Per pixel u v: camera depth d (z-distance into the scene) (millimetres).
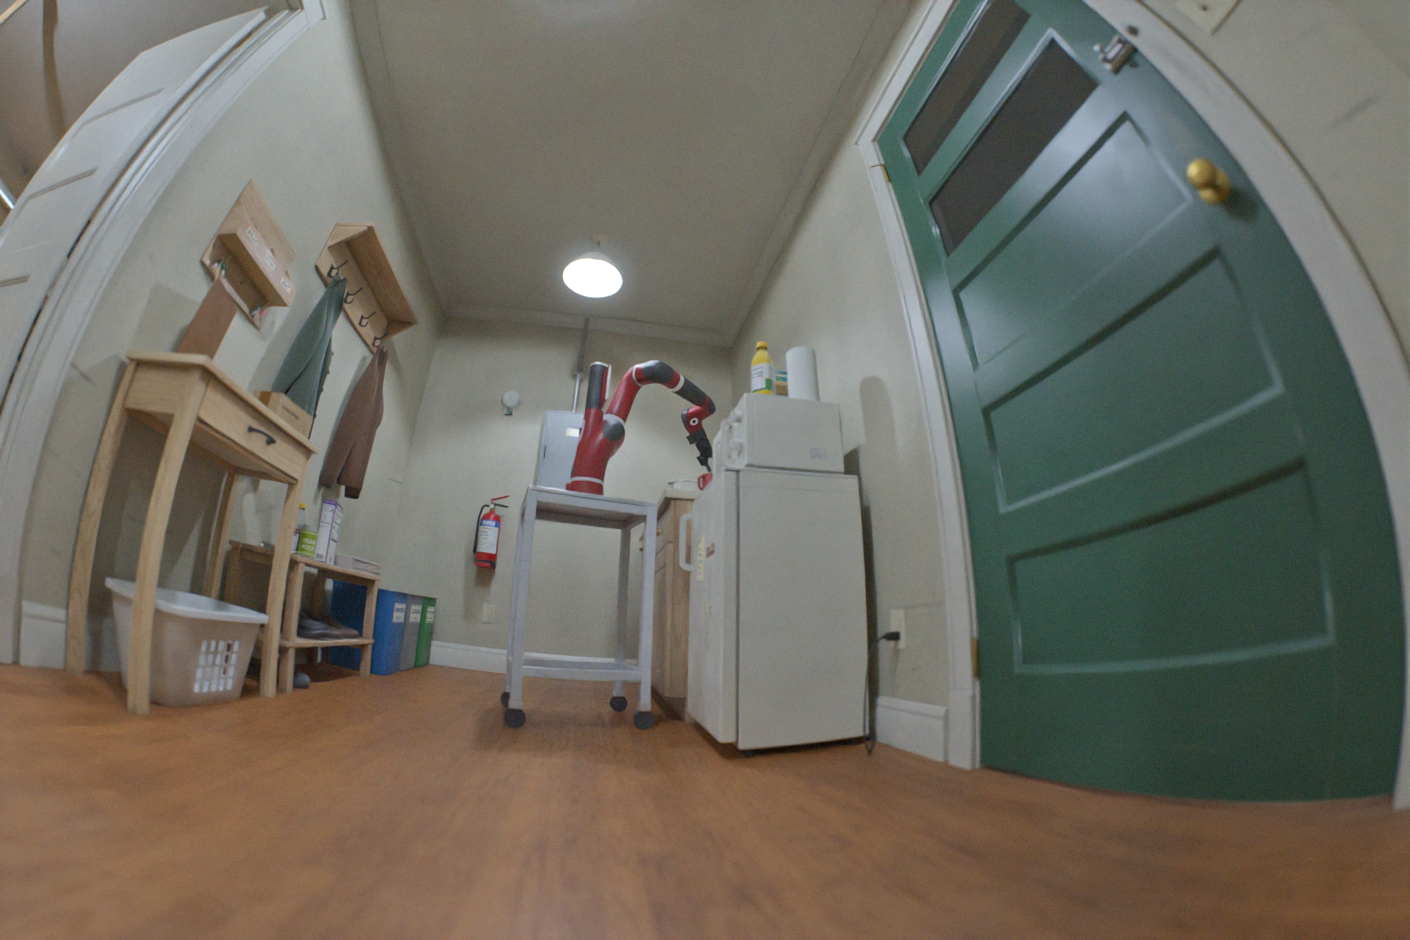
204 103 723
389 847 448
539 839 591
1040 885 351
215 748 509
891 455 1459
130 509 712
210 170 853
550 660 1721
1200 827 302
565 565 2854
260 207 1128
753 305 3197
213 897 179
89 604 522
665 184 2362
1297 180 301
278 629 1044
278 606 1058
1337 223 258
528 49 1614
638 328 3569
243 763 511
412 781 717
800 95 1850
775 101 1888
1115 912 237
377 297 2128
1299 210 311
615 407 2214
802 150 2134
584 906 415
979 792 717
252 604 1256
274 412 1083
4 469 301
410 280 2567
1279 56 264
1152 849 317
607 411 2216
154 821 224
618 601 1932
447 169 2170
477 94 1787
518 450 3055
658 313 3441
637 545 3000
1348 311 258
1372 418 232
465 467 2932
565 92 1832
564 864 520
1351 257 239
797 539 1412
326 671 1525
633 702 1994
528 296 3235
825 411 1619
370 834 465
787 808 779
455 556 2714
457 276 2994
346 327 1912
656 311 3419
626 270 3006
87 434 563
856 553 1434
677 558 1834
